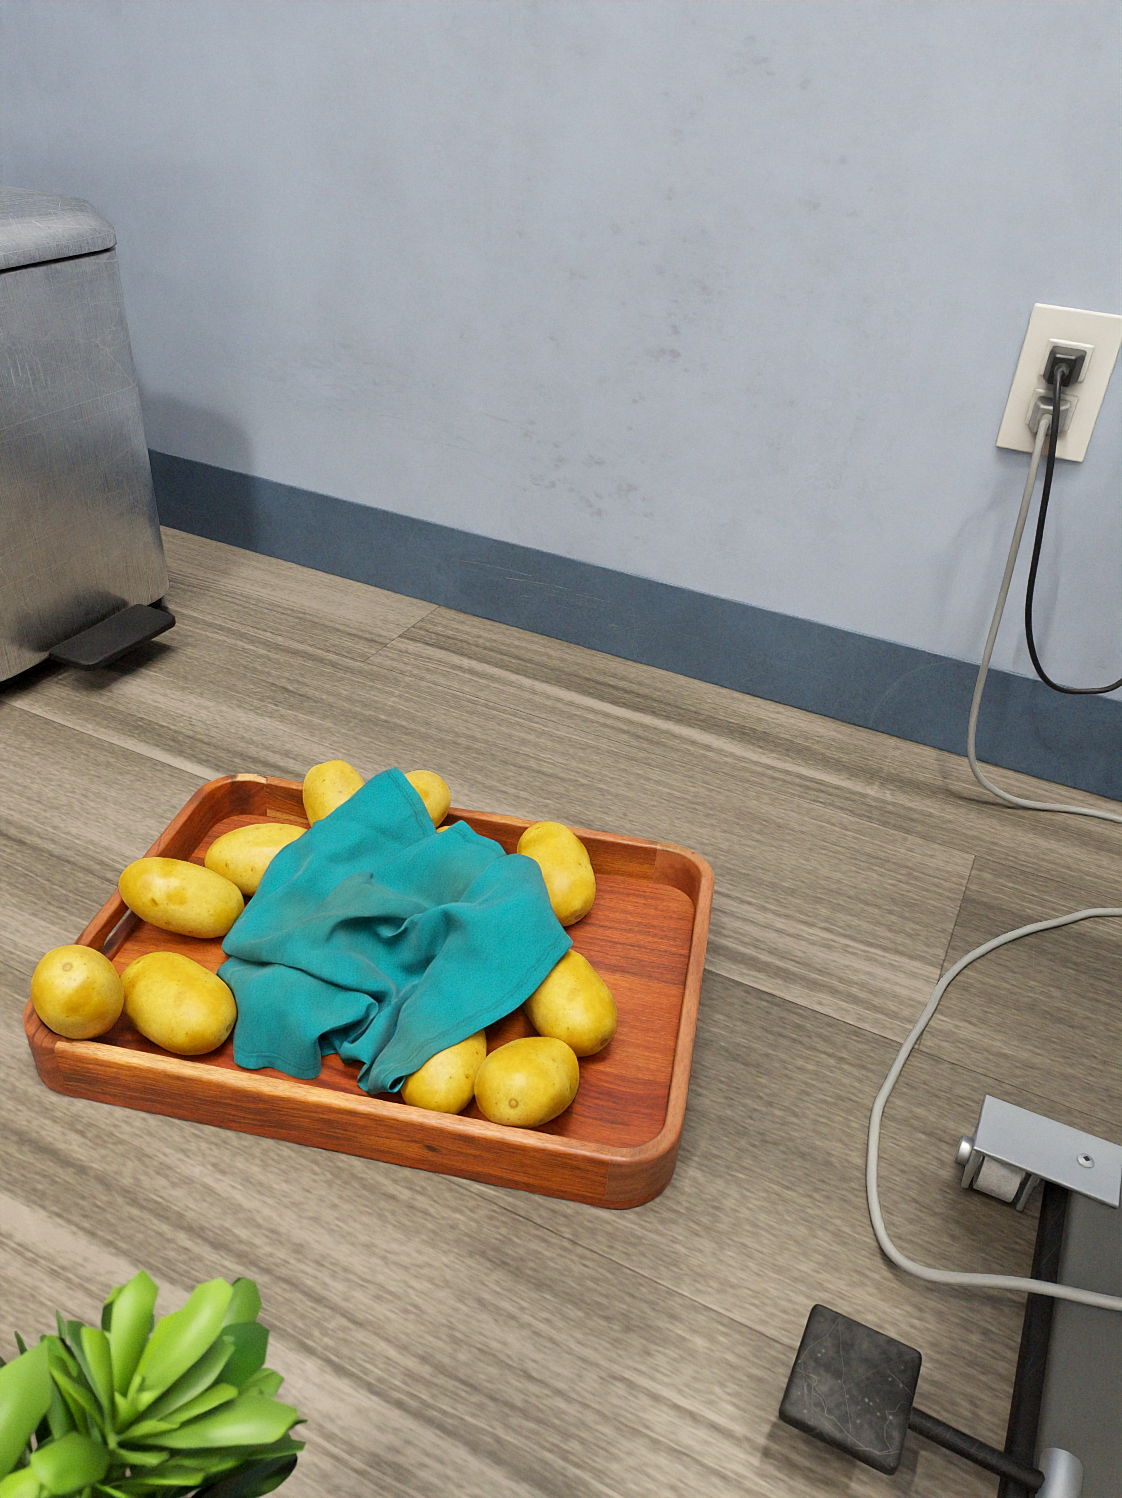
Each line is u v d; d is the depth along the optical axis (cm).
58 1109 69.5
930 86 83.3
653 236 97.7
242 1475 30.3
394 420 119.2
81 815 93.4
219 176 114.1
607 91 93.6
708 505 107.9
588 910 83.1
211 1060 72.1
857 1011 80.1
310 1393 56.4
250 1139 68.5
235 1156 67.4
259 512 133.8
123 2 109.3
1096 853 96.9
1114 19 76.7
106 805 94.7
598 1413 56.4
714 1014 79.1
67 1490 18.8
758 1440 55.8
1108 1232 61.4
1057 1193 65.1
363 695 111.5
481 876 76.6
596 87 93.8
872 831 97.7
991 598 100.1
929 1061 76.6
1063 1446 52.0
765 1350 59.5
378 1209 65.1
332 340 117.7
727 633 113.4
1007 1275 63.9
